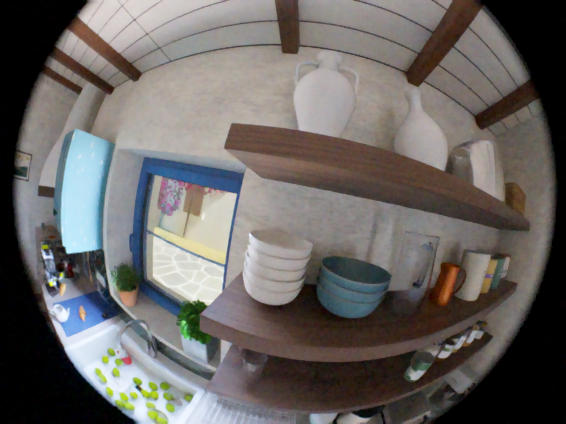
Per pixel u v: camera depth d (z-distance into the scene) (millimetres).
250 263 280
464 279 231
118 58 391
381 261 420
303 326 230
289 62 519
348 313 230
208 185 713
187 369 411
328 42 471
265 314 251
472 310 147
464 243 376
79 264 542
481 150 224
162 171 752
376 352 162
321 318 260
